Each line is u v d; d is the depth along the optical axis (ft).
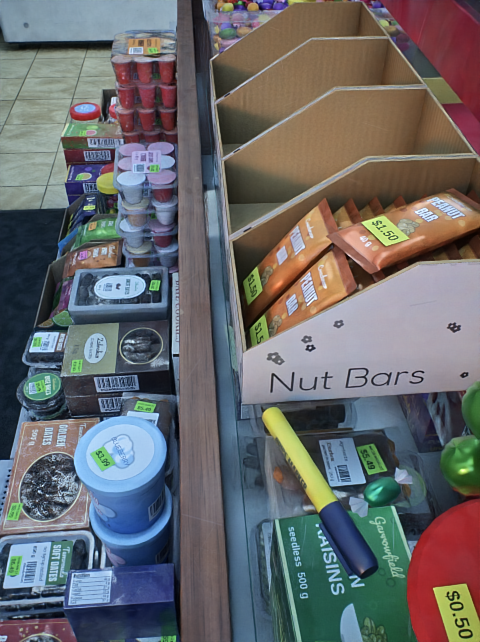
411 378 1.511
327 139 2.028
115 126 6.309
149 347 3.943
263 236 1.715
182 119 2.634
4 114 10.535
